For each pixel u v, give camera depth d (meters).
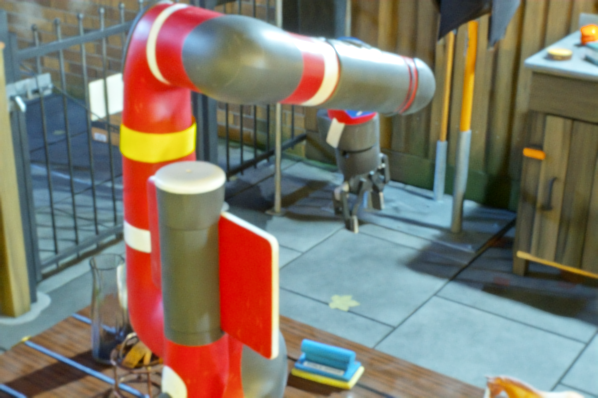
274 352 1.159
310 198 4.512
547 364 3.256
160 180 1.133
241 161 4.520
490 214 4.347
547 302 3.639
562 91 3.454
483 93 4.293
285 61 1.179
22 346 1.922
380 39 4.501
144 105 1.285
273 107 4.997
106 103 3.691
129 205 1.350
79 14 3.465
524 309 3.590
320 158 4.927
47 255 3.949
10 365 1.860
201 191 1.122
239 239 1.138
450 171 4.515
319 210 4.388
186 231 1.139
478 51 4.237
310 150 4.947
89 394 1.776
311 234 4.158
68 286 3.714
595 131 3.434
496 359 3.280
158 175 1.144
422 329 3.453
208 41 1.161
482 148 4.387
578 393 3.103
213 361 1.219
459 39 4.270
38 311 3.531
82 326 1.994
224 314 1.204
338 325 3.473
